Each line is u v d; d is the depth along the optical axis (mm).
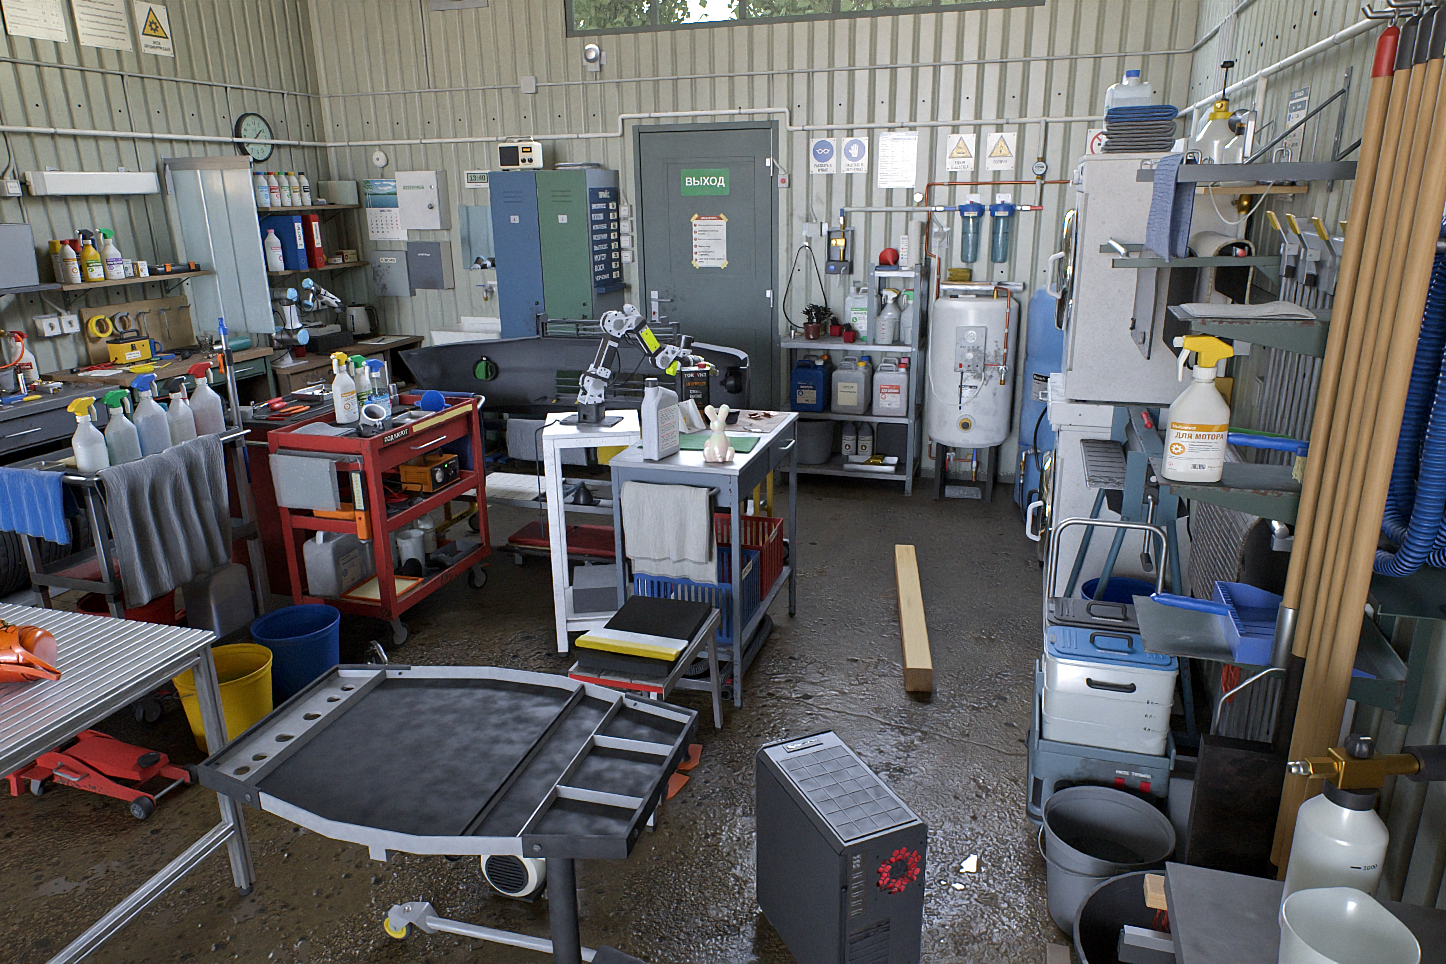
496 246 5688
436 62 5977
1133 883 2005
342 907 2384
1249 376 3048
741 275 5779
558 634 3608
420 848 1477
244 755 1734
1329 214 2320
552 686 1962
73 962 1968
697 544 3024
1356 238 1347
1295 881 1087
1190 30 4739
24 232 4207
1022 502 4987
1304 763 1041
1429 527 1237
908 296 5520
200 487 3214
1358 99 2168
